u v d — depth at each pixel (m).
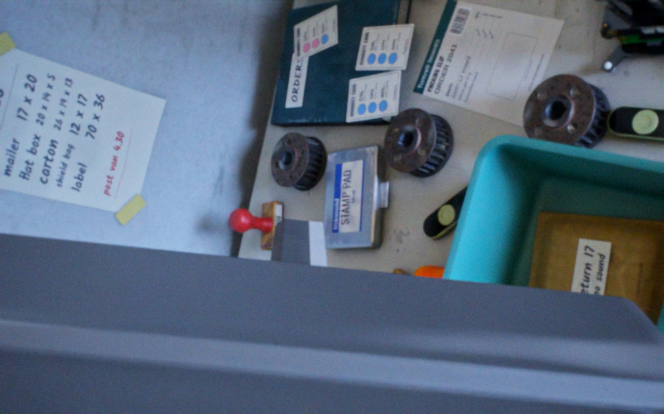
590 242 0.609
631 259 0.584
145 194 0.900
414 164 0.739
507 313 0.093
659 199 0.587
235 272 0.095
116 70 0.848
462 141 0.740
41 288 0.084
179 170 0.927
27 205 0.802
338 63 0.857
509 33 0.719
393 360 0.080
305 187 0.890
